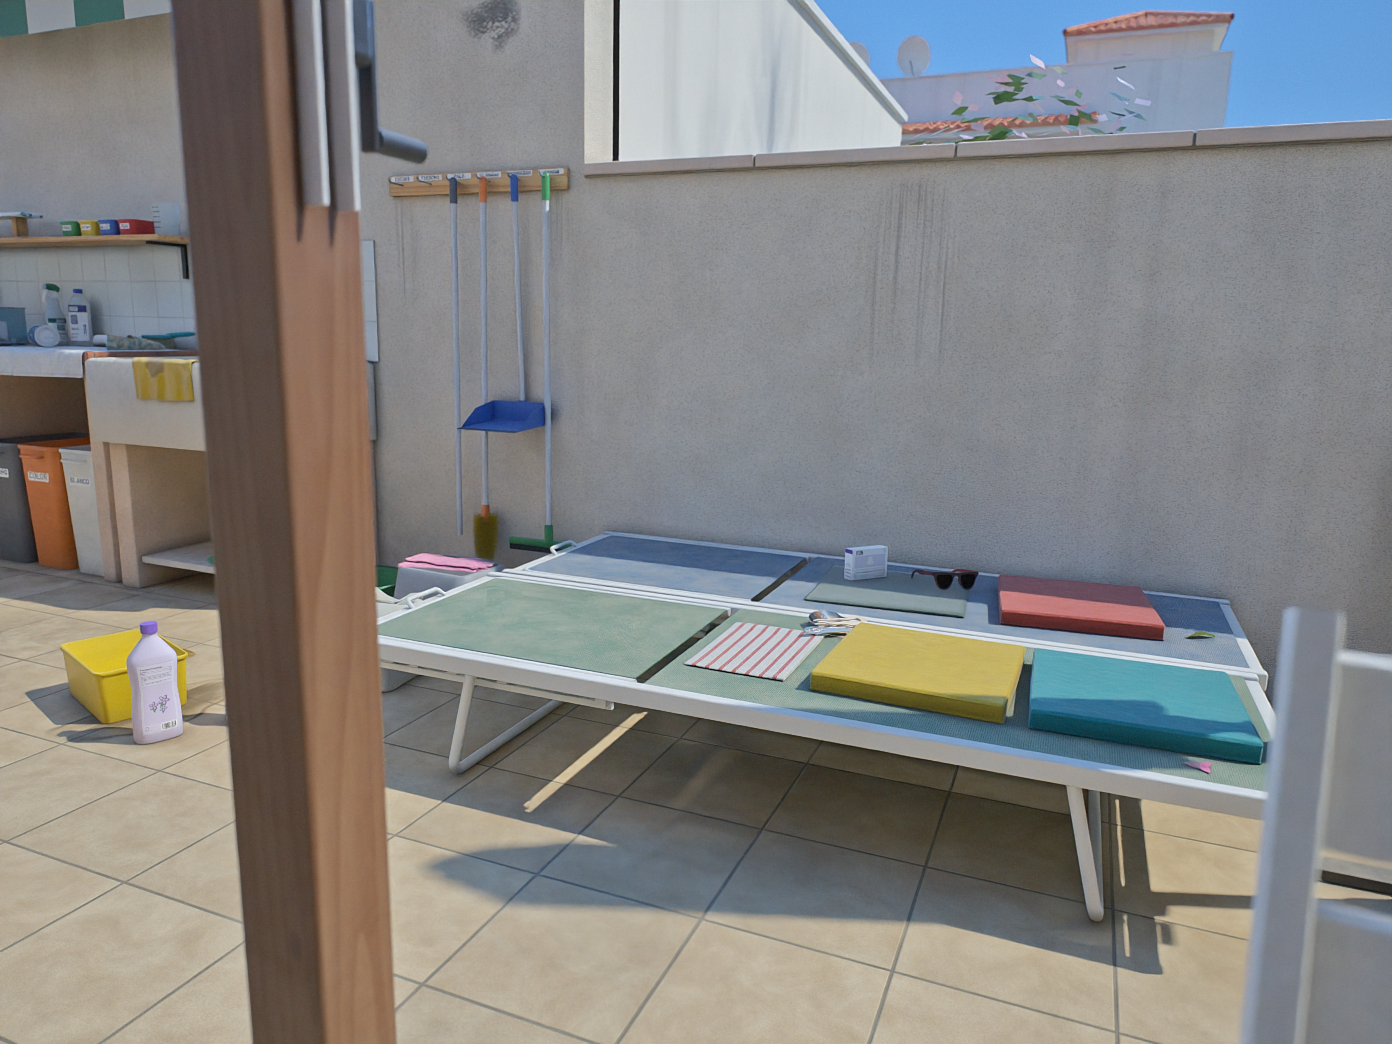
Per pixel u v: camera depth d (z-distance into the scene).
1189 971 1.516
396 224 3.480
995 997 1.446
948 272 2.765
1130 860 1.837
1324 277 2.415
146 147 3.891
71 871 1.722
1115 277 2.599
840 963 1.517
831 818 1.972
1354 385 2.429
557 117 3.160
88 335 4.100
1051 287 2.665
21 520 3.843
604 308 3.212
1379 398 2.413
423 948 1.530
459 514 3.495
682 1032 1.359
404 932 1.570
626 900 1.672
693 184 3.018
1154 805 2.058
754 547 3.126
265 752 0.761
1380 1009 0.426
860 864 1.803
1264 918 0.440
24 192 4.216
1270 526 2.556
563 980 1.462
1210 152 2.464
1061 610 2.338
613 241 3.158
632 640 2.162
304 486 0.714
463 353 3.463
